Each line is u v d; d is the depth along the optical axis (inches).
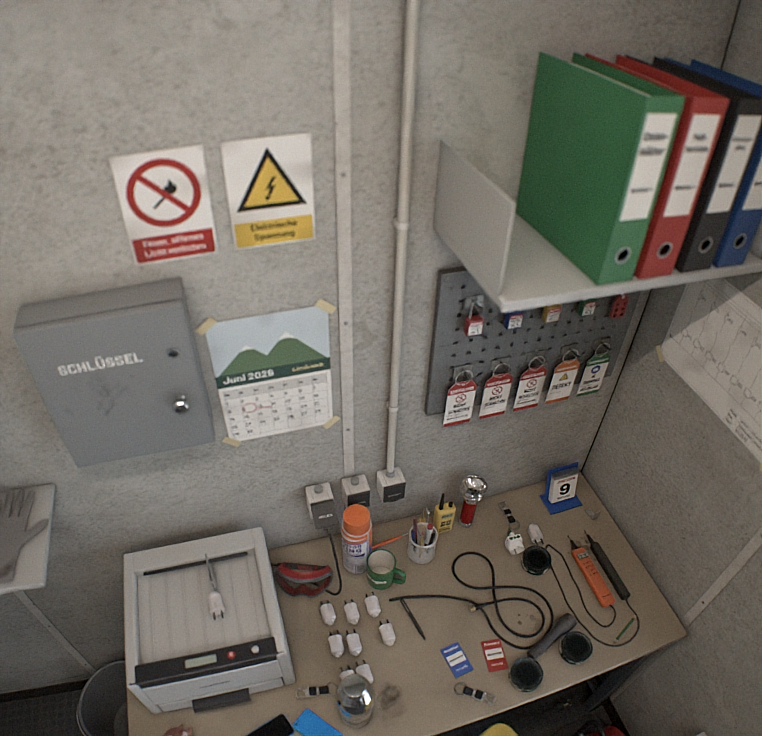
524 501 71.05
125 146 33.45
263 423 52.03
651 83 31.27
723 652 52.07
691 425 53.57
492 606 60.18
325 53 33.45
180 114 33.28
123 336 37.97
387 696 52.67
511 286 36.31
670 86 34.11
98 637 68.57
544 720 75.66
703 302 49.38
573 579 62.34
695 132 30.90
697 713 56.61
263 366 47.81
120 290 39.01
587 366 58.49
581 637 55.98
